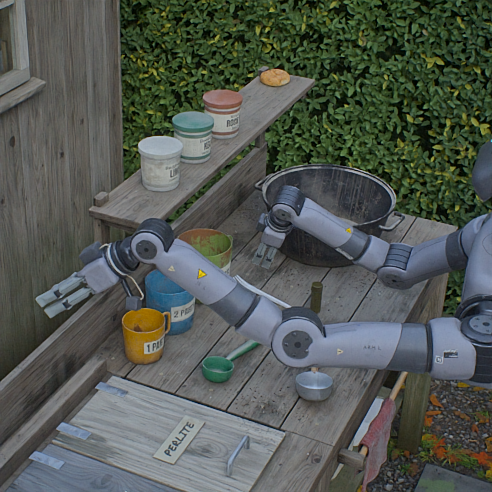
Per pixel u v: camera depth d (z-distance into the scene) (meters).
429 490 3.289
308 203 2.368
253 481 2.074
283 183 3.010
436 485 3.310
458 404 3.685
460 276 3.946
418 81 3.739
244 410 2.294
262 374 2.407
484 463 3.405
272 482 2.097
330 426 2.255
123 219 2.275
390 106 3.900
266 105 2.869
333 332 1.778
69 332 2.324
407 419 3.388
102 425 2.209
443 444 3.483
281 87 2.992
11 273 3.504
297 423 2.260
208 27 4.045
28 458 2.137
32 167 3.466
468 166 3.783
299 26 3.811
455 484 3.317
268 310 1.766
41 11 3.296
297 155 4.049
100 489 2.041
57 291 1.811
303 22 3.834
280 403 2.319
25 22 3.192
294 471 2.127
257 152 3.167
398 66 3.691
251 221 3.058
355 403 2.327
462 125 3.791
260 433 2.202
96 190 3.913
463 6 3.551
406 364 1.766
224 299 1.759
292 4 3.865
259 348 2.500
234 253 2.892
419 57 3.705
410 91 3.848
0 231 3.379
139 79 4.270
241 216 3.083
